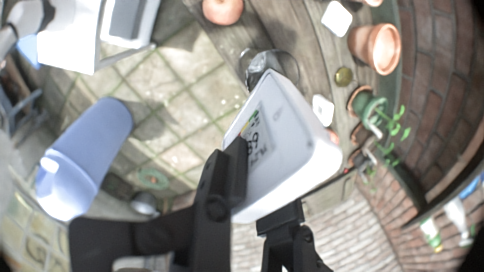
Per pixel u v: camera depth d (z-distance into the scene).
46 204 0.339
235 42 0.321
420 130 0.311
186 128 1.414
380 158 0.588
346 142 0.572
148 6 0.650
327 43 0.335
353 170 0.837
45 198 0.342
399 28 0.219
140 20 0.672
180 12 0.868
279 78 0.078
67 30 0.268
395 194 0.561
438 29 0.103
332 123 0.495
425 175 0.303
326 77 0.391
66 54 0.312
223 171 0.069
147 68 1.056
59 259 0.888
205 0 0.218
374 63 0.253
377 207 0.837
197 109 1.317
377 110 0.366
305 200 0.930
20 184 0.414
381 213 0.774
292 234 0.062
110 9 0.532
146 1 0.623
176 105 1.270
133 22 0.611
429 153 0.273
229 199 0.053
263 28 0.321
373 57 0.246
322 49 0.344
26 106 0.722
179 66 1.090
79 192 0.536
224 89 1.244
